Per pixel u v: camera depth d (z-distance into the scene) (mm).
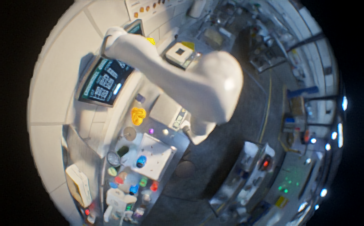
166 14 378
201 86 91
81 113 241
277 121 2559
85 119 281
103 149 483
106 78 272
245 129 2072
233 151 1972
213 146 1855
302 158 1628
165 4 269
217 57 108
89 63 182
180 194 1655
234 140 1982
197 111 120
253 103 2181
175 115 753
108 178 608
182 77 95
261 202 2296
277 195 1952
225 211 1082
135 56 113
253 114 2163
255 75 2293
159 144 744
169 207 1569
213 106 98
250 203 2269
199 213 1731
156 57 110
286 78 3296
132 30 226
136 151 715
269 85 2497
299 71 3866
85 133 298
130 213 572
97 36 135
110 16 111
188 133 505
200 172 1776
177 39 834
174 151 770
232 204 1116
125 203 500
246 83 2153
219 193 1658
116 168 582
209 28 953
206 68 98
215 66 98
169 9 346
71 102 160
